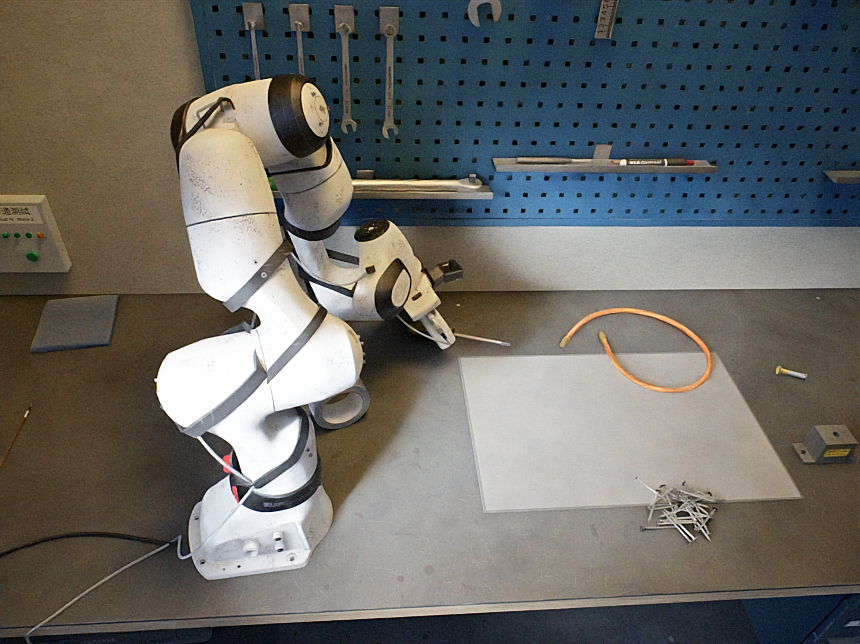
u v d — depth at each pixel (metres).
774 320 1.507
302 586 0.974
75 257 1.394
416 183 1.276
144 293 1.470
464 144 1.268
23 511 1.045
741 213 1.424
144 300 1.451
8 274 1.410
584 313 1.492
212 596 0.956
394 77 1.173
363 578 0.988
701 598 1.022
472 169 1.305
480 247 1.456
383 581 0.986
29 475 1.096
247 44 1.117
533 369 1.343
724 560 1.040
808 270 1.572
